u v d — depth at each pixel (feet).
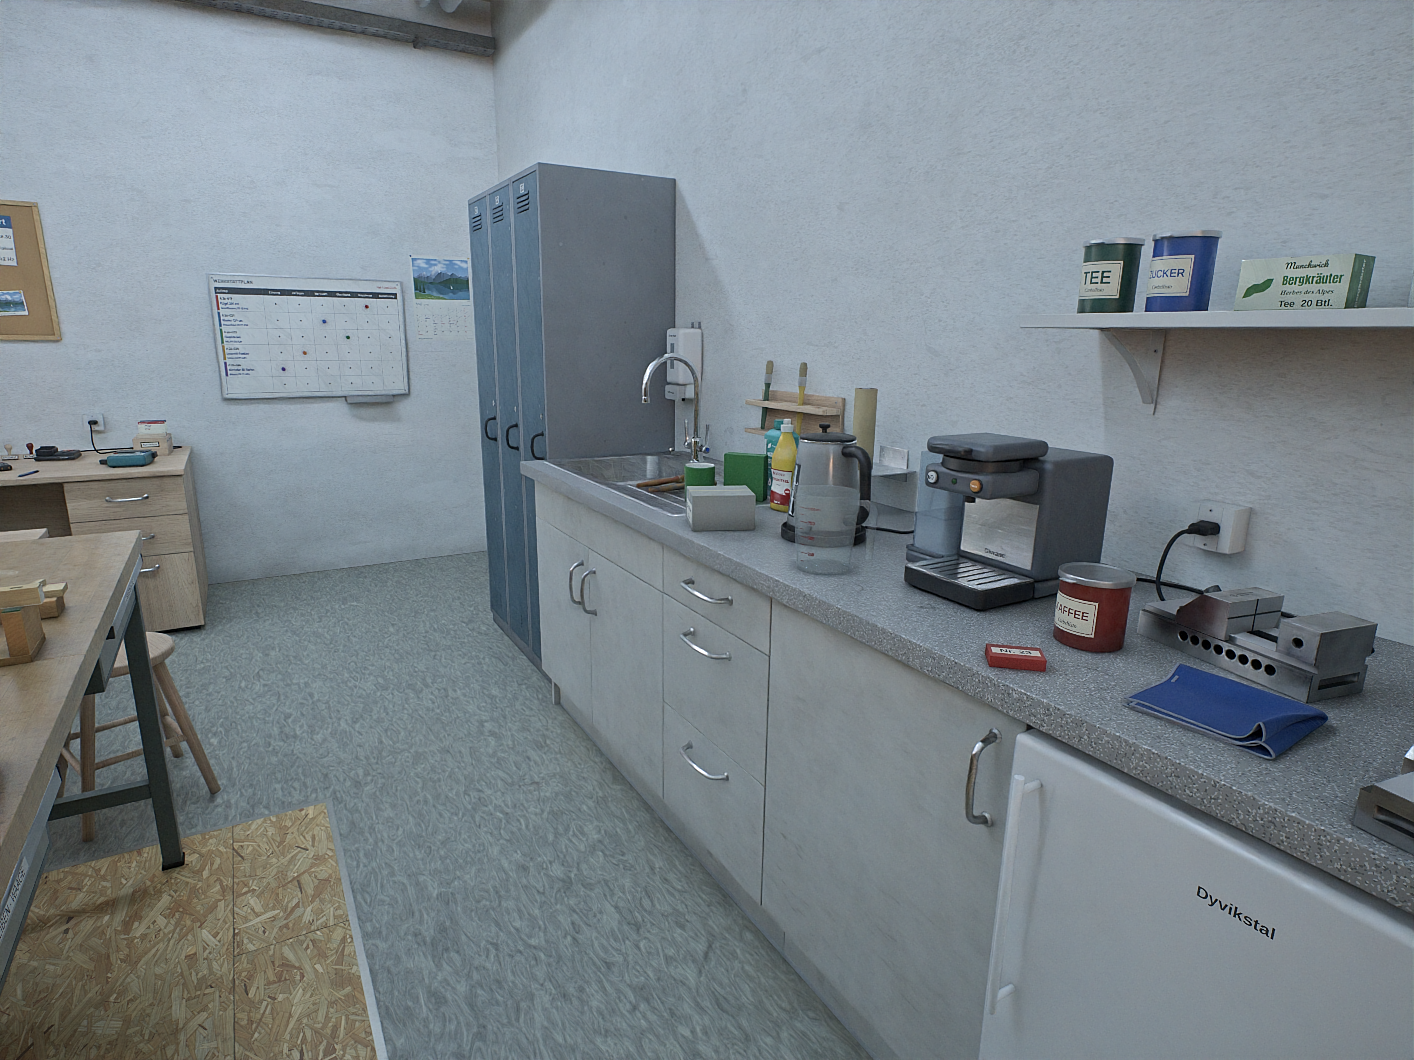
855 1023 5.055
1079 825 3.057
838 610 4.185
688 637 6.004
